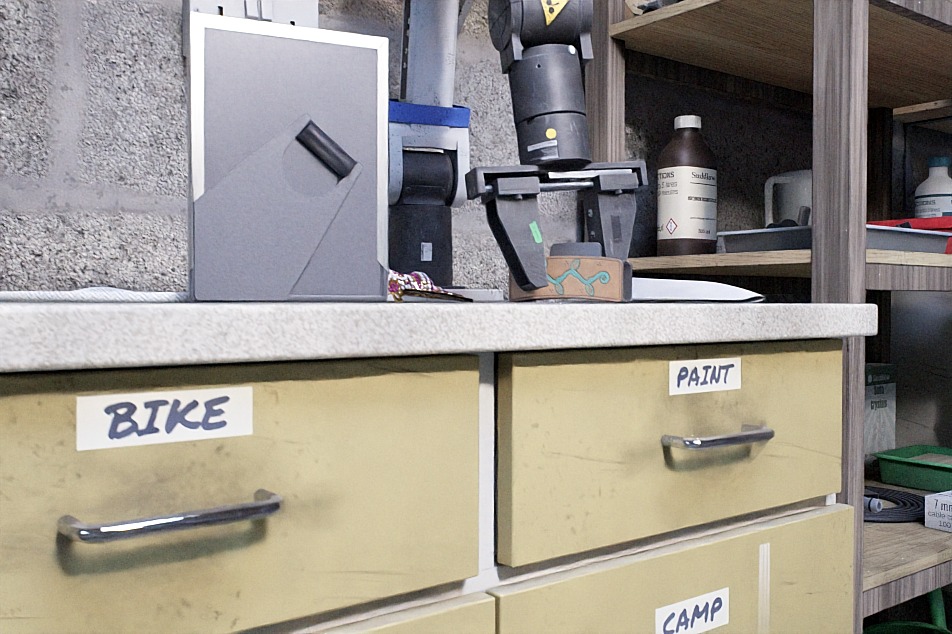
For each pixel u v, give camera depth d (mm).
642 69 1309
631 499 678
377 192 631
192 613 474
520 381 609
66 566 436
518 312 579
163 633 465
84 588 441
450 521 576
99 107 897
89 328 420
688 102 1442
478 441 589
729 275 1441
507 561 612
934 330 1734
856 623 973
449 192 976
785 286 1534
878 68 1398
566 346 606
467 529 584
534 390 617
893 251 1015
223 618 485
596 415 654
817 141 981
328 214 614
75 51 882
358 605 556
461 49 1166
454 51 958
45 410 429
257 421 495
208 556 479
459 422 579
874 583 1001
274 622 503
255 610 496
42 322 408
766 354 779
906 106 1763
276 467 502
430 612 567
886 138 1679
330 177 617
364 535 537
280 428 503
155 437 461
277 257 600
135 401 454
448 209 974
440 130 965
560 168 706
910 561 1050
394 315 522
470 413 584
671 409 704
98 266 899
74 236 885
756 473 772
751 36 1230
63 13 875
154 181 931
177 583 469
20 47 854
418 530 561
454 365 576
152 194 930
